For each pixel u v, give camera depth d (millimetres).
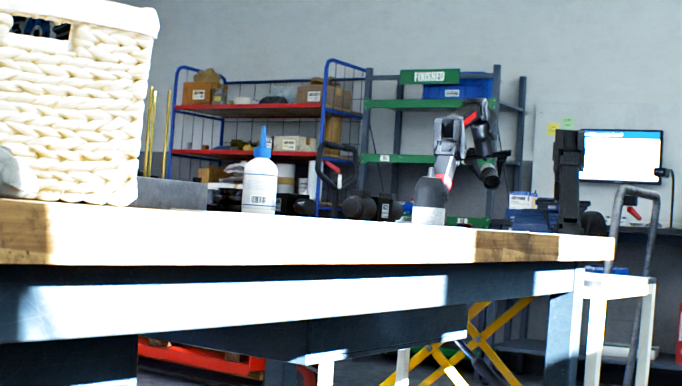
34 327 654
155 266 761
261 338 1343
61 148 930
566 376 1655
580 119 5527
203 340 1399
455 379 2916
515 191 5193
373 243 966
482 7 5942
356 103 6398
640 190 2775
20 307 642
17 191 654
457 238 1134
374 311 1064
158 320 765
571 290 1653
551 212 3027
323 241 888
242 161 6228
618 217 2616
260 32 6871
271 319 899
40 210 600
